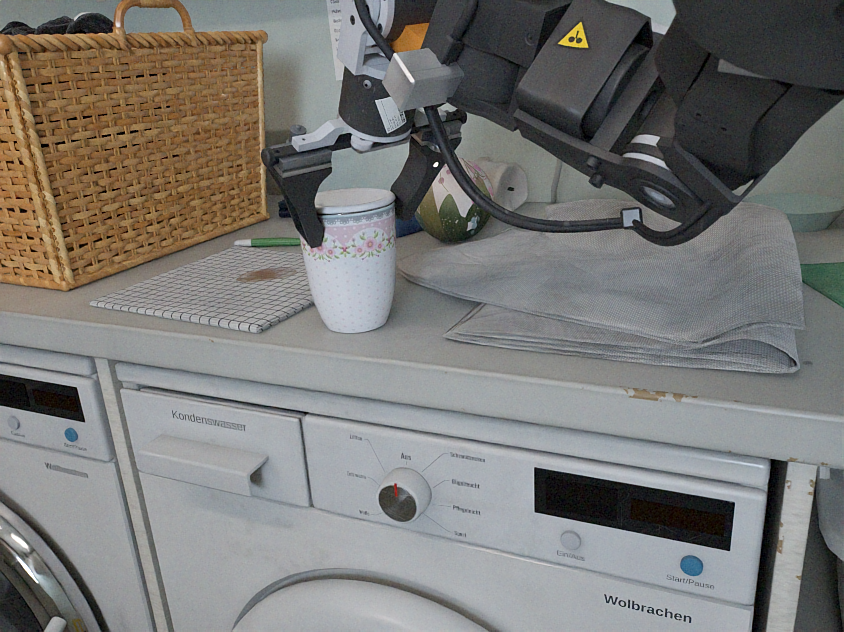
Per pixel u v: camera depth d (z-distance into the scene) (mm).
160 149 893
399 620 647
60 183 775
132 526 832
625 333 570
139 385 748
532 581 618
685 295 620
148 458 708
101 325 699
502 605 640
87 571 887
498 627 661
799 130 285
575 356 562
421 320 656
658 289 640
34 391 800
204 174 966
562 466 564
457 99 457
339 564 705
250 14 1238
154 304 726
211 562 784
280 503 711
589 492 560
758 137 306
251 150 1042
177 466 695
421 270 770
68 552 889
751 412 474
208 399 709
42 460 846
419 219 885
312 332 644
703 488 523
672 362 536
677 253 726
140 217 882
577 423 528
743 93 271
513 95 434
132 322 697
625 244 757
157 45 855
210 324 672
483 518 611
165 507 784
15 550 870
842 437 456
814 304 635
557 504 576
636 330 563
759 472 504
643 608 582
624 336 563
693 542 539
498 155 1146
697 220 370
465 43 429
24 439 840
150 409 734
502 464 585
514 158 1138
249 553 754
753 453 483
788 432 469
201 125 943
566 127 405
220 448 706
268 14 1224
